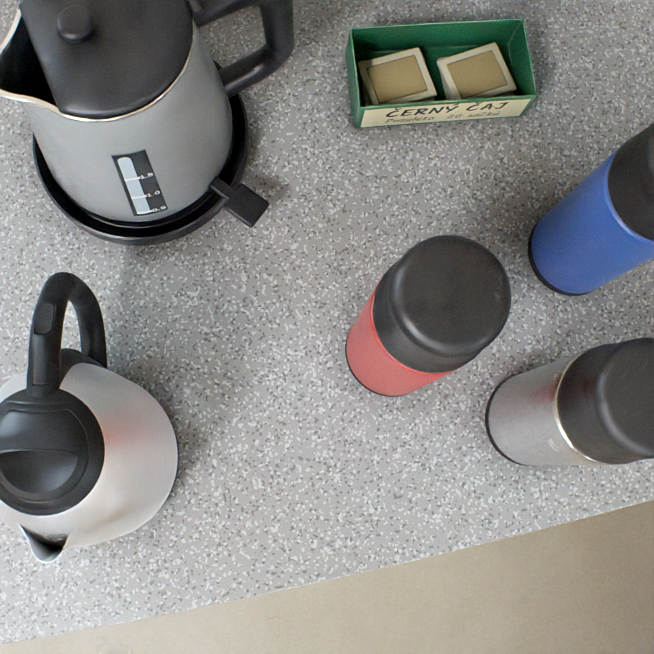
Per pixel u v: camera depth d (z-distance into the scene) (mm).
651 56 826
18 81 604
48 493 543
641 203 561
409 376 604
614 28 828
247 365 767
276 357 769
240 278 777
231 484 752
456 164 800
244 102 799
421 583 1639
